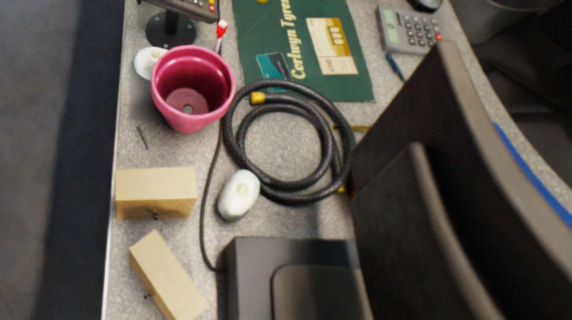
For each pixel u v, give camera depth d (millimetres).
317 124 849
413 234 408
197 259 728
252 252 651
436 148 411
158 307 687
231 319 638
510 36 2087
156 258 623
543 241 322
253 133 855
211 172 806
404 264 426
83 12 2227
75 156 1798
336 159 802
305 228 750
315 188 790
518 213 331
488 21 1910
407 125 470
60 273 1548
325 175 803
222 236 748
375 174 547
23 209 1681
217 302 689
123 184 686
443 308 379
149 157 832
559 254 318
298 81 914
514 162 348
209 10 884
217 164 821
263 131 857
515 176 342
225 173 811
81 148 1817
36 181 1743
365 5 1030
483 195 354
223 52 963
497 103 876
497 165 347
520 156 813
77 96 1954
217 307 684
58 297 1502
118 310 686
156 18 1012
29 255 1585
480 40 2025
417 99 450
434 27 967
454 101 385
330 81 912
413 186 409
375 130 555
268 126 862
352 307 596
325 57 945
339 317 589
